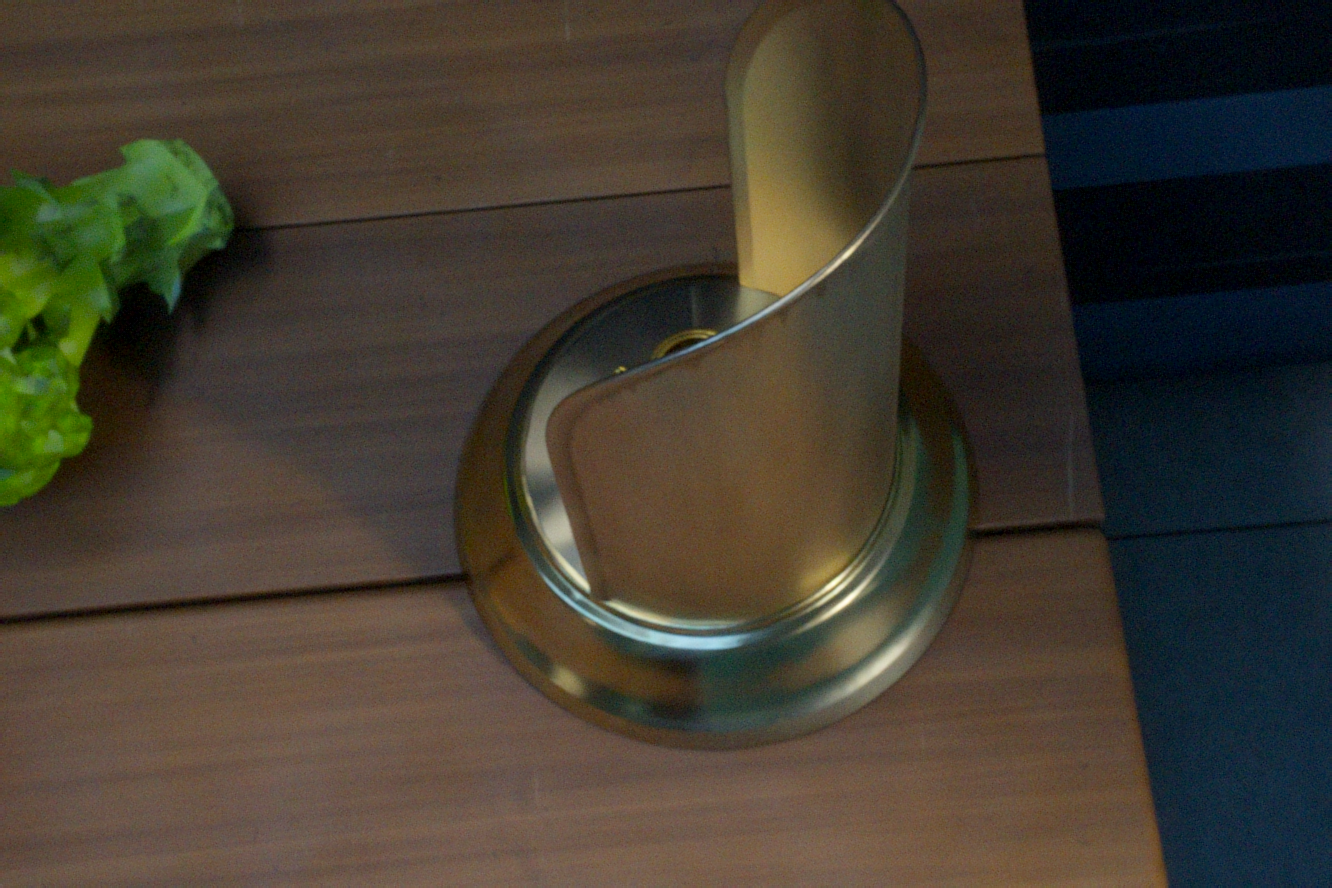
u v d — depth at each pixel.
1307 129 1.486
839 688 0.772
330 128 0.903
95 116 0.914
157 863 0.777
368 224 0.883
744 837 0.765
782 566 0.716
